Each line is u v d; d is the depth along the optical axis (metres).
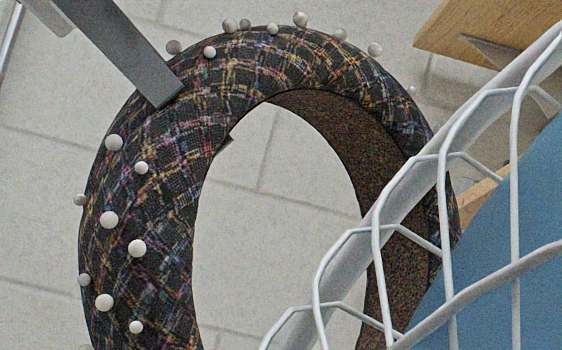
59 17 0.589
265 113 2.045
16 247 1.906
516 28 1.885
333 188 2.049
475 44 1.962
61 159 1.949
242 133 2.029
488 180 1.303
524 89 0.262
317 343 1.993
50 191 1.935
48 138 1.950
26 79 1.959
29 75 1.962
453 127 0.279
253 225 2.004
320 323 0.280
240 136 2.027
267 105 2.048
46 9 0.579
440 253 0.335
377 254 0.273
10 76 1.954
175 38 2.032
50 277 1.910
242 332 1.967
